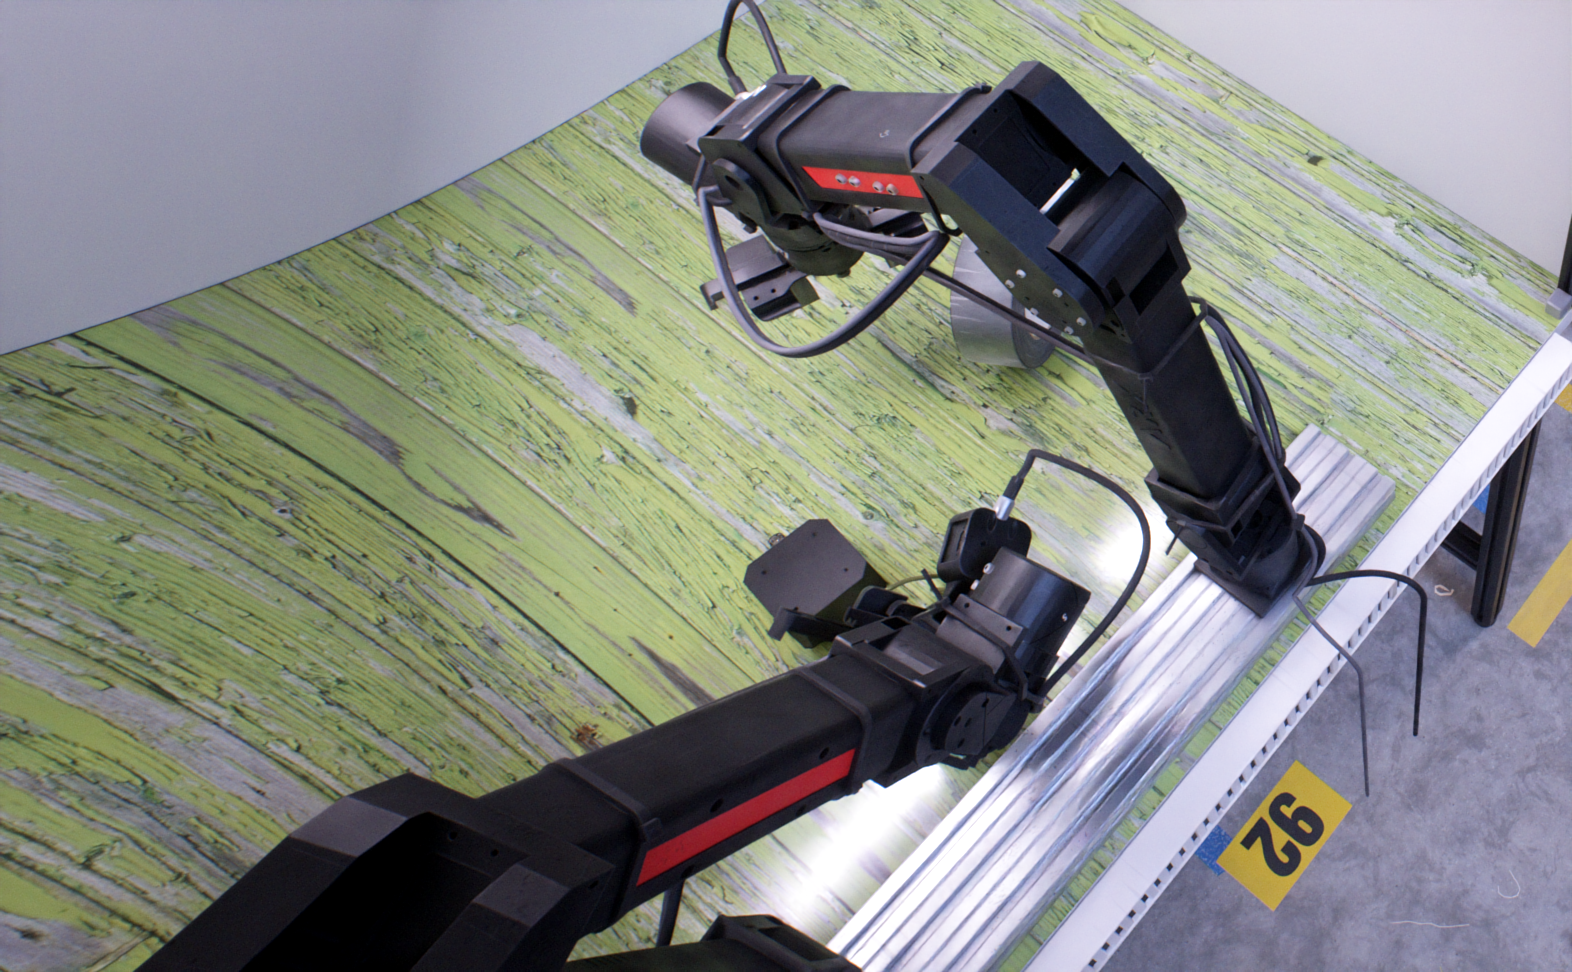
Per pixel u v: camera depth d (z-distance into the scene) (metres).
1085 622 0.974
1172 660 0.937
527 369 1.059
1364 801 1.729
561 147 1.182
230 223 1.068
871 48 1.274
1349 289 1.156
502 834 0.474
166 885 0.870
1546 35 0.959
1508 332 1.142
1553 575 1.921
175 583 0.962
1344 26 1.112
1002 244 0.630
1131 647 0.941
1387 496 1.022
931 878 0.844
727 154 0.749
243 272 1.091
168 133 1.019
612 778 0.520
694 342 1.082
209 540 0.977
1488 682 1.827
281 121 1.050
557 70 1.167
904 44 1.280
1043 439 1.054
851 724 0.615
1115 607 0.781
